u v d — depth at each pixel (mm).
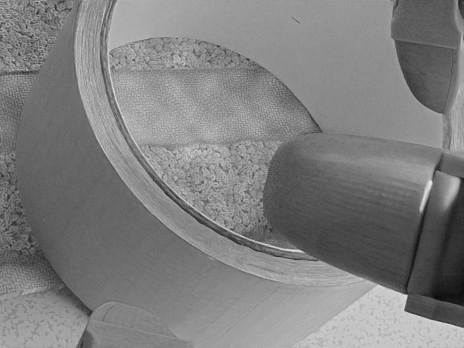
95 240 301
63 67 295
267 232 357
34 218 324
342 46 355
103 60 290
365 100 356
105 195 287
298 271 286
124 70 361
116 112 286
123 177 279
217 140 363
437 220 198
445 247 199
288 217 211
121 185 280
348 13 346
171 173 353
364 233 202
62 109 295
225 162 361
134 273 300
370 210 201
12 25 353
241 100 372
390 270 201
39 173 315
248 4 358
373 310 365
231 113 369
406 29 247
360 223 202
